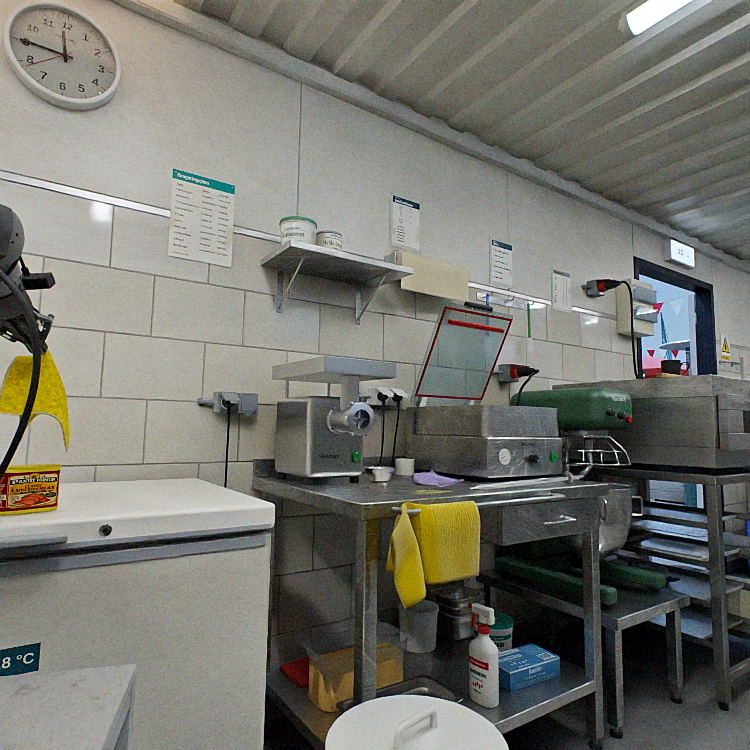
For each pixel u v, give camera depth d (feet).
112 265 5.198
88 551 3.054
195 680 3.284
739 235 12.401
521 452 5.908
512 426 5.855
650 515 7.287
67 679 2.187
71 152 5.066
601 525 6.416
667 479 7.005
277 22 6.089
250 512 3.539
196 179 5.733
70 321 4.954
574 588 6.306
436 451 6.293
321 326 6.506
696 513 7.893
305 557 6.149
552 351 9.093
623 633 8.620
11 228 2.902
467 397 7.288
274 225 6.240
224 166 5.940
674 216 11.200
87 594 2.987
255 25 6.047
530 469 5.974
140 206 5.390
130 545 3.177
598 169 9.385
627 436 7.594
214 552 3.409
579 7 5.797
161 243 5.483
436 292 7.203
